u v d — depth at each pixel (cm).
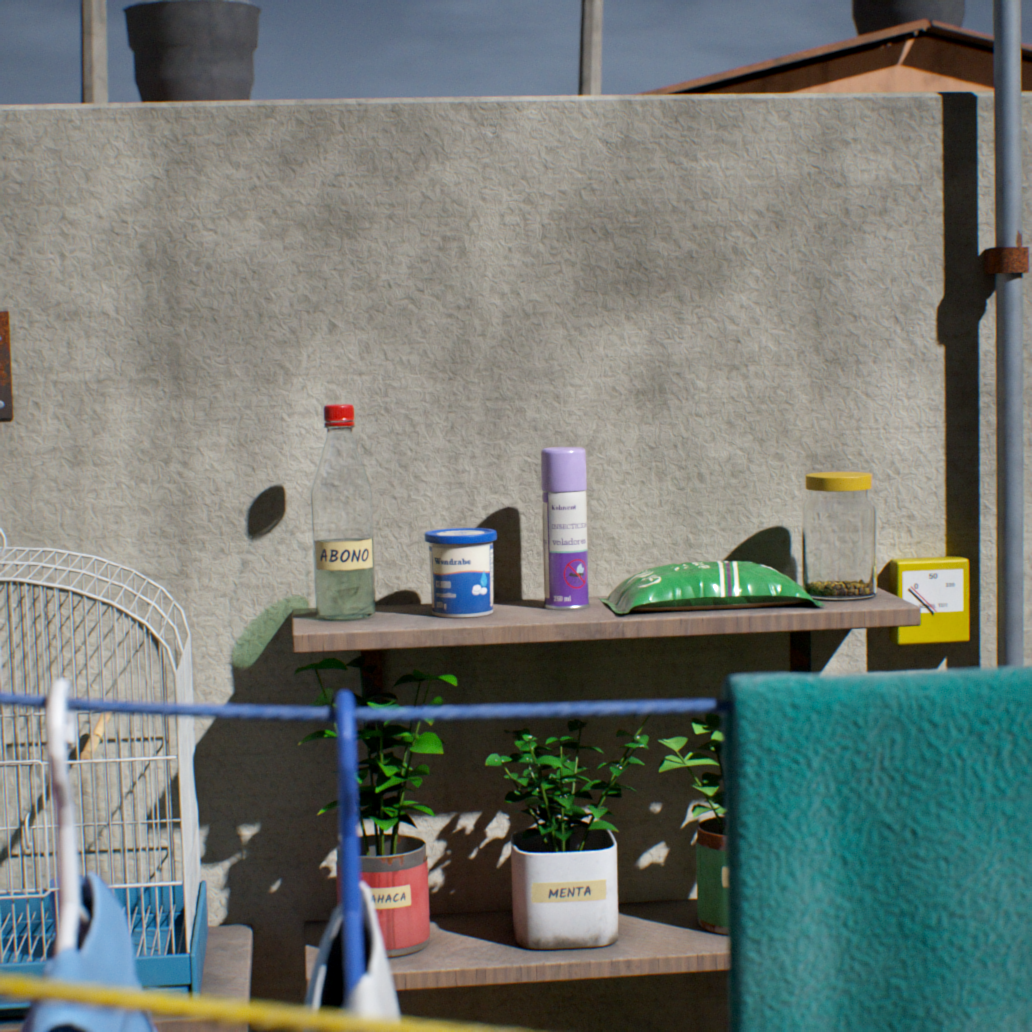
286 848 235.4
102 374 228.0
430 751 218.8
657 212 233.4
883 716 94.6
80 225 226.2
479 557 221.5
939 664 242.2
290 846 235.4
